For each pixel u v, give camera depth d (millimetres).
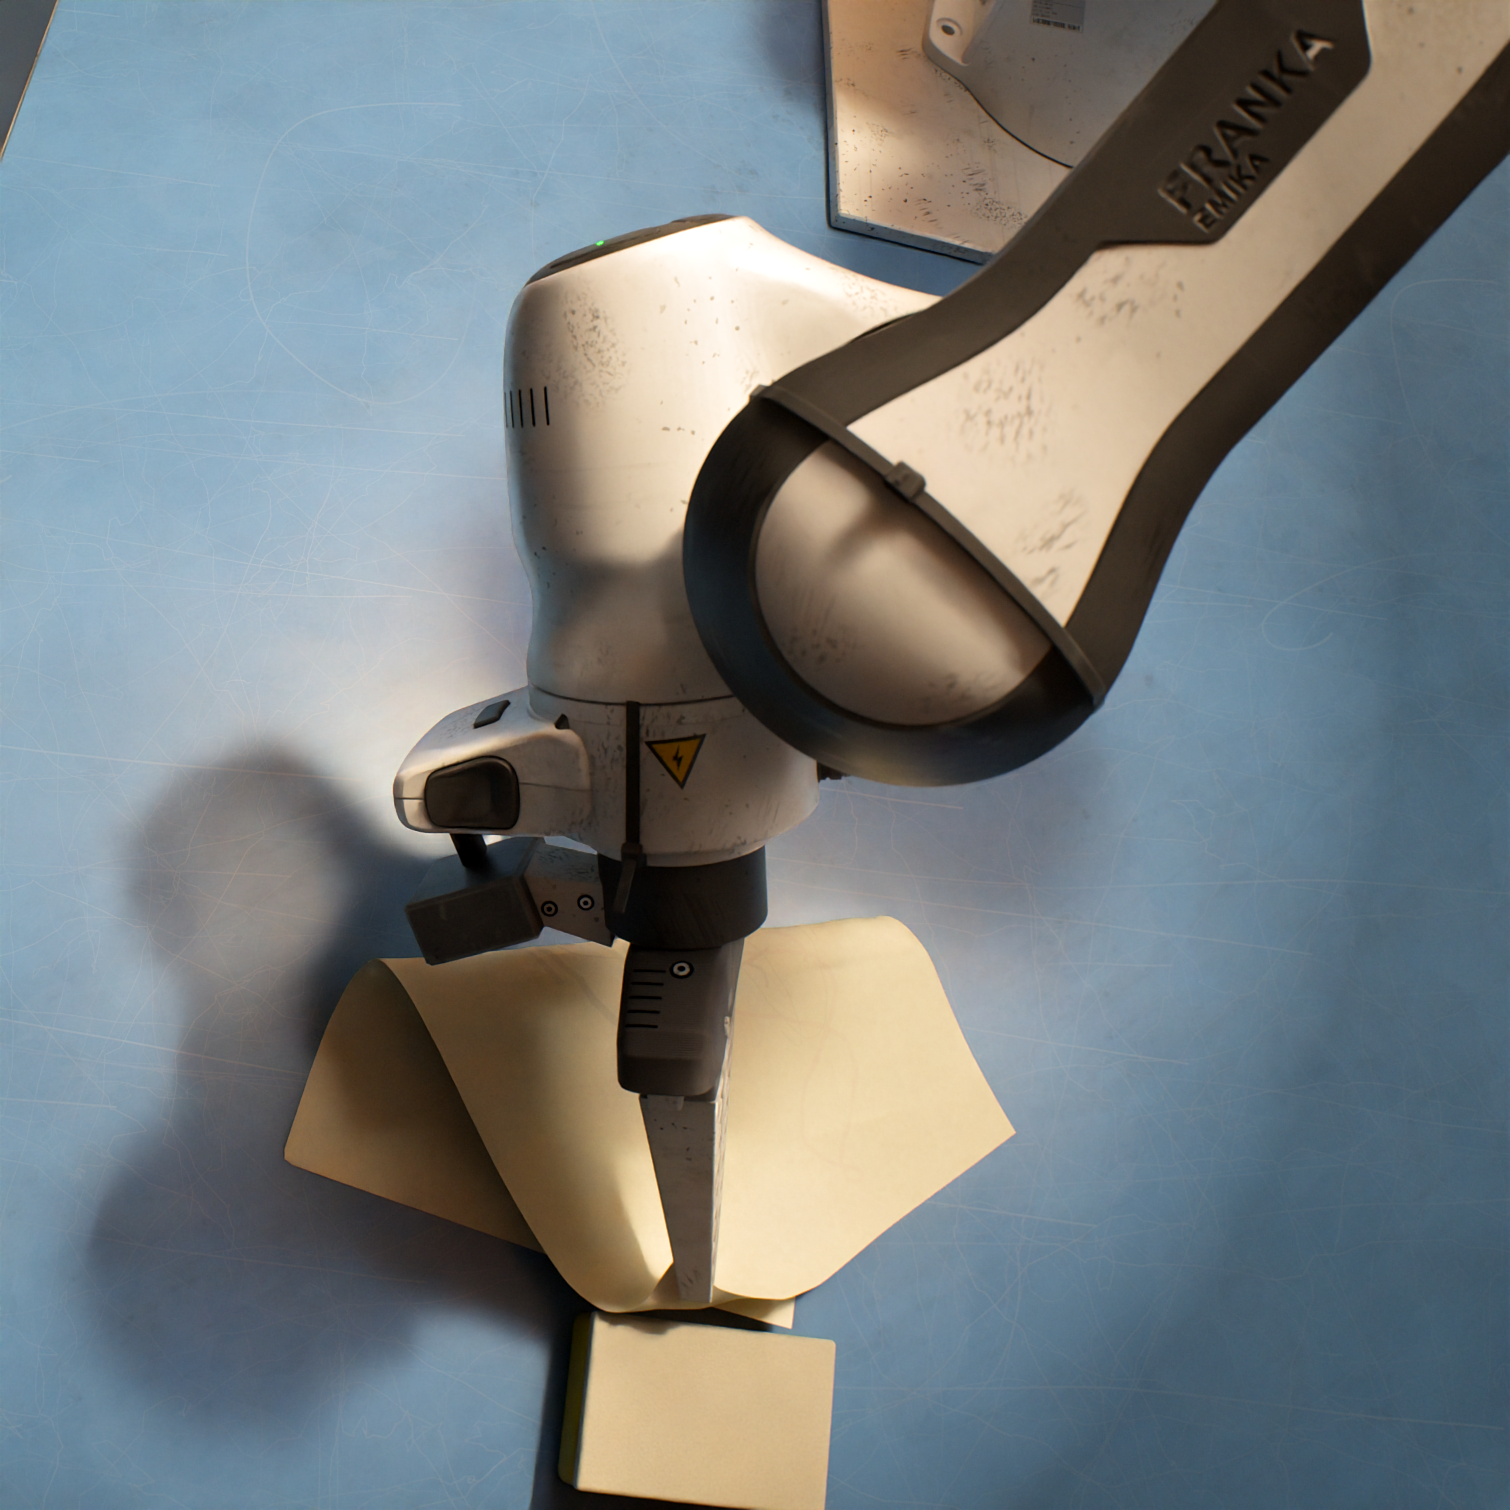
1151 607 673
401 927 608
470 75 811
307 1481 517
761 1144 562
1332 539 691
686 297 391
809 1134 565
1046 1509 504
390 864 619
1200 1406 518
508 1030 558
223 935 606
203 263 751
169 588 673
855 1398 526
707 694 408
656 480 399
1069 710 288
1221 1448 510
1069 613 276
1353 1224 546
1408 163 234
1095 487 270
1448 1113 564
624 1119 559
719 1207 499
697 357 392
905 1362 531
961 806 630
